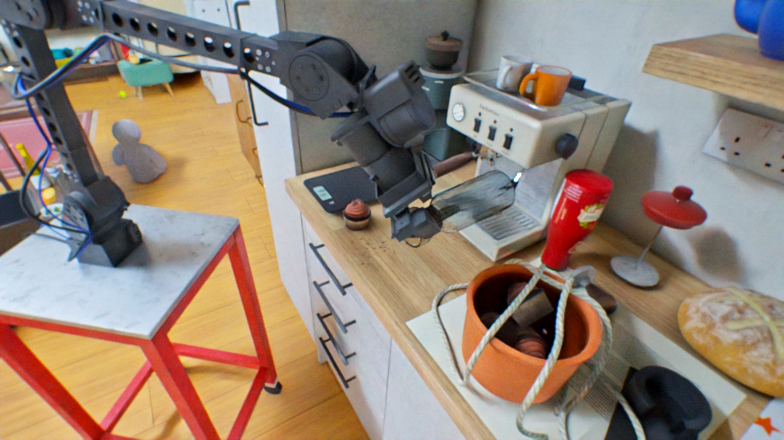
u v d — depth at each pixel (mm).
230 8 3376
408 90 384
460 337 644
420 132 420
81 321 714
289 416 1420
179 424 1383
